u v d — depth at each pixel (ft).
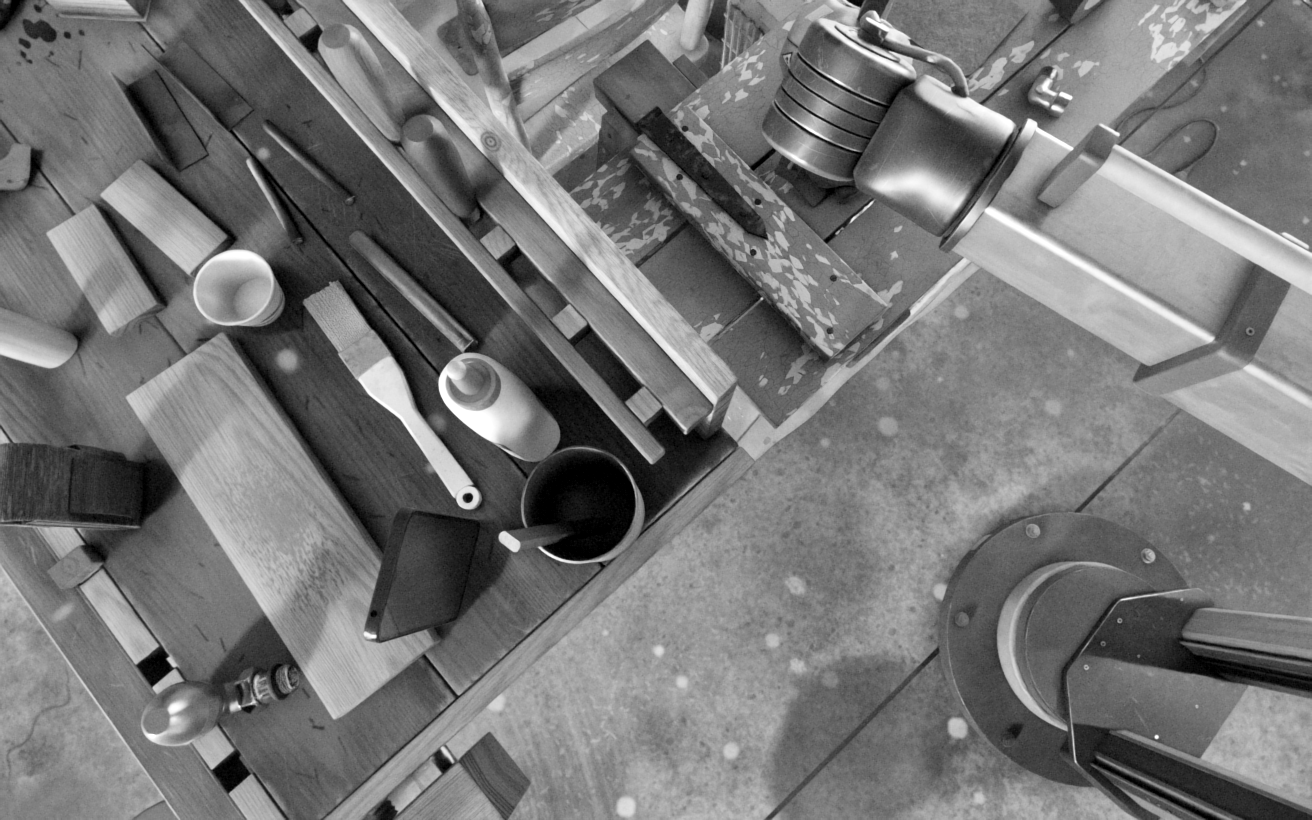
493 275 1.575
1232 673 3.977
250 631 1.901
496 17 2.407
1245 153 5.295
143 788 4.421
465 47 3.734
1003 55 2.908
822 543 4.736
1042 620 4.208
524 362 2.046
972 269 5.102
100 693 1.868
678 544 4.727
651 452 1.505
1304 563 4.739
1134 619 4.163
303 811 1.820
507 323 2.067
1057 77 2.890
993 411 4.914
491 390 1.509
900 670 4.589
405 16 3.776
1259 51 5.457
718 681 4.568
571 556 1.782
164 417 1.944
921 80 1.366
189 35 2.234
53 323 2.055
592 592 1.927
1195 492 4.821
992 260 1.453
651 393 1.530
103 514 1.787
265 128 2.149
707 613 4.646
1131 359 4.992
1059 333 5.023
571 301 1.567
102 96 2.192
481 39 2.419
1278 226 5.188
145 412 1.946
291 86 2.203
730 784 4.454
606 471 1.974
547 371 2.041
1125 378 4.966
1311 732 4.541
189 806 1.819
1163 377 1.403
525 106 3.685
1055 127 2.848
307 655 1.832
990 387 4.945
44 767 4.439
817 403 4.909
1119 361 4.988
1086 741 4.035
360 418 2.011
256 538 1.884
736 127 2.840
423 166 1.374
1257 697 4.578
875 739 4.510
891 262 2.737
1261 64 5.436
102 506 1.745
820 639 4.622
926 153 1.347
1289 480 4.841
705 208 2.707
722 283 2.717
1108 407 4.926
